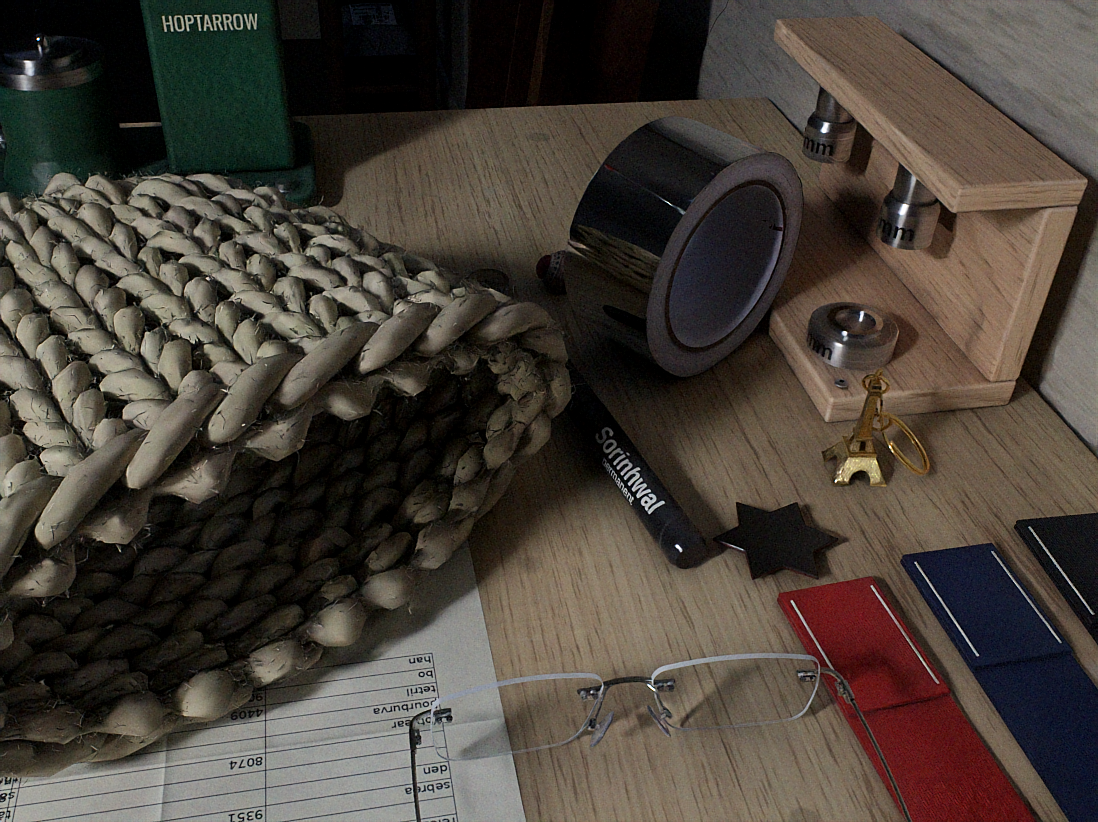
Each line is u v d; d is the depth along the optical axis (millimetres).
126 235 377
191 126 615
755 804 341
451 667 378
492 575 414
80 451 295
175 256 379
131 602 375
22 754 312
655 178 465
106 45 3196
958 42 569
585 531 434
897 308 548
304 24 3274
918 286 552
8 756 309
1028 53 515
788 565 416
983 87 552
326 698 366
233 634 367
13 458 296
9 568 280
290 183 623
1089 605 407
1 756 307
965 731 363
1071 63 486
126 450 294
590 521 439
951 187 438
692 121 497
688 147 471
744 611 404
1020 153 461
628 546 428
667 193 459
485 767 347
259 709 362
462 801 338
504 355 376
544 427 419
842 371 503
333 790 339
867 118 500
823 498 455
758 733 362
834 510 450
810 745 359
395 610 398
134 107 2855
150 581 378
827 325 511
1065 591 414
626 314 478
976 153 459
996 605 405
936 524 445
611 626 396
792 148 730
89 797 334
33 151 601
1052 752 358
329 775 343
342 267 373
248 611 368
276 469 427
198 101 608
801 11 746
